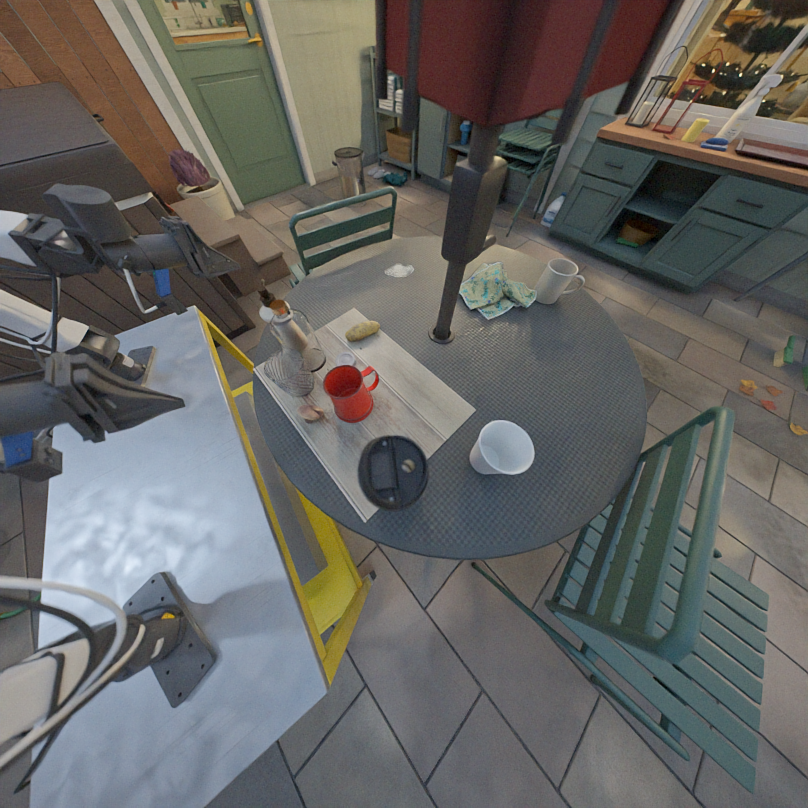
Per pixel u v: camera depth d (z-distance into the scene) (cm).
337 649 42.8
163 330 72.0
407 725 73.7
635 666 49.1
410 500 23.9
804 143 127.6
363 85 252.1
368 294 70.5
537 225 228.1
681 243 157.2
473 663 80.6
